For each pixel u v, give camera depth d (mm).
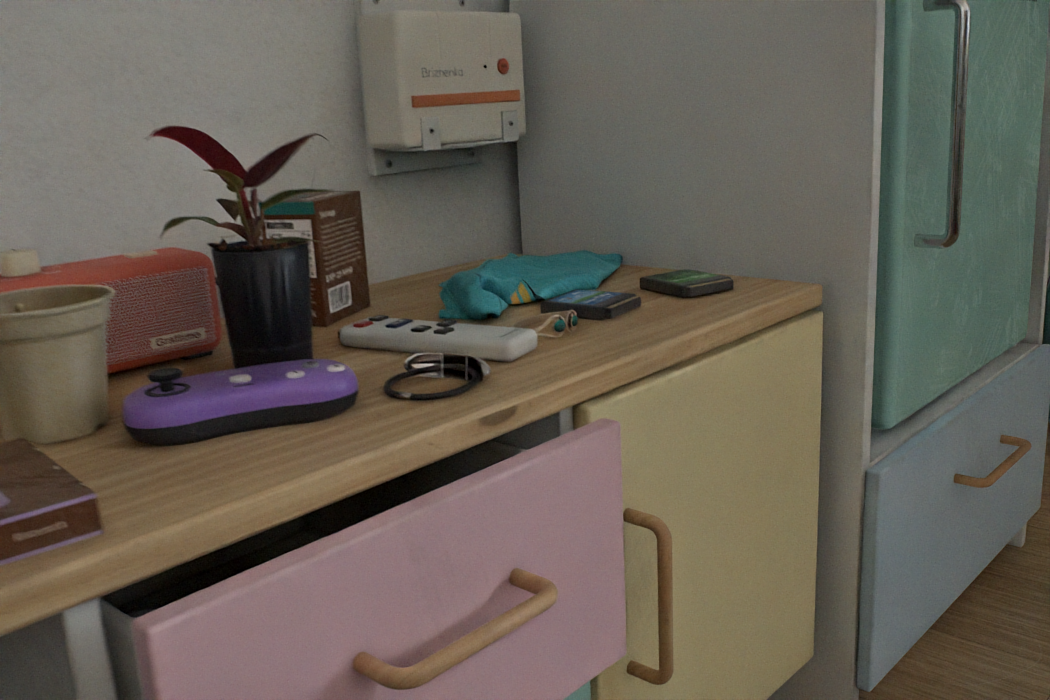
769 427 907
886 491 1004
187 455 579
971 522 1224
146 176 899
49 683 498
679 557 823
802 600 1010
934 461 1096
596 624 687
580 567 665
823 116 942
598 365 720
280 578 486
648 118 1075
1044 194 1352
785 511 954
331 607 512
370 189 1088
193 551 493
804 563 1001
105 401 638
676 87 1043
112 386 731
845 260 959
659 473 783
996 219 1196
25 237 828
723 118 1014
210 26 925
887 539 1024
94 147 861
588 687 752
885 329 1017
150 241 910
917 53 962
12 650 529
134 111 882
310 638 504
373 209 1095
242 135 965
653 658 814
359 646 530
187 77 915
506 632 556
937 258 1070
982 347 1220
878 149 925
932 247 1006
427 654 568
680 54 1031
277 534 907
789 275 1003
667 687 837
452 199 1179
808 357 946
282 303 721
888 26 947
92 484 541
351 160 1064
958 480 1148
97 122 860
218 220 958
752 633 938
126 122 879
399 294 1009
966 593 1361
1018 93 1197
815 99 943
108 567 460
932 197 1037
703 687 883
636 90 1077
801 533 986
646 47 1056
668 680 765
